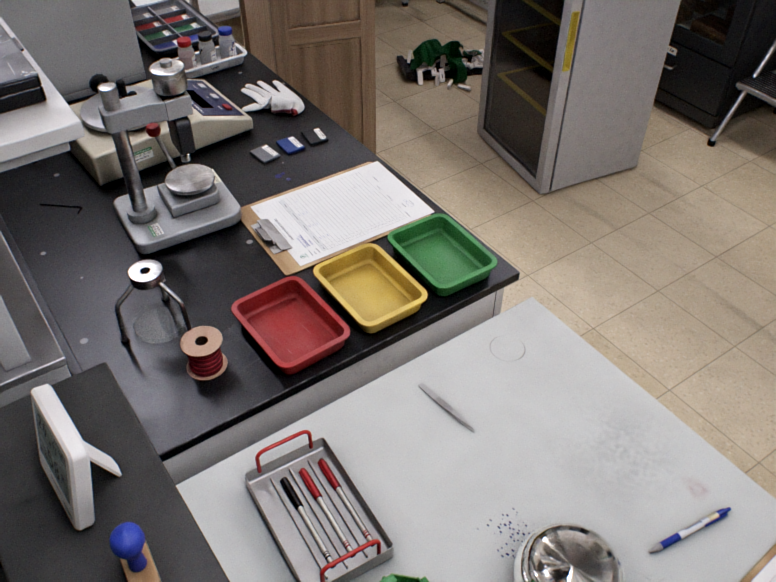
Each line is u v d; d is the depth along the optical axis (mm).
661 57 2679
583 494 1061
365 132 2700
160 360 1215
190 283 1347
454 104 3380
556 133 2697
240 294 1327
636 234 2715
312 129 1710
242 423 1161
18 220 1478
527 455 1108
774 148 3124
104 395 835
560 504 1050
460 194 2889
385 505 1049
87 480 678
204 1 3638
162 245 1397
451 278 1351
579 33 2454
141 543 641
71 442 662
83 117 1571
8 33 876
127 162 1341
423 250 1407
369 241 1428
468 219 2777
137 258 1396
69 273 1366
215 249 1415
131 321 1279
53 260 1392
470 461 1101
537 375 1219
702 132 3213
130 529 638
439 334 1341
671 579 971
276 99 1749
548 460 1102
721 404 2159
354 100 2605
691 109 3201
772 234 2716
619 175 2982
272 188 1556
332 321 1245
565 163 2816
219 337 1176
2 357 855
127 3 1759
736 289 2506
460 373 1222
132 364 1209
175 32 2048
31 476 760
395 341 1266
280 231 1449
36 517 727
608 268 2582
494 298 1379
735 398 2174
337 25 2406
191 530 717
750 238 2699
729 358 2286
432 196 2880
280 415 1205
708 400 2169
